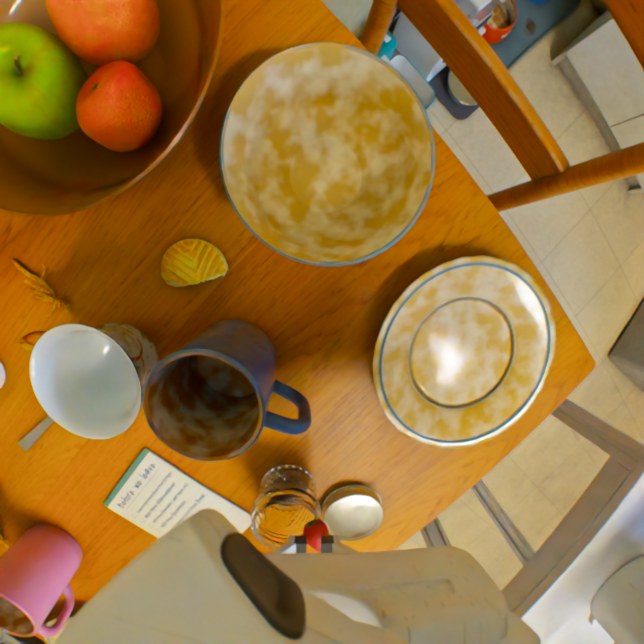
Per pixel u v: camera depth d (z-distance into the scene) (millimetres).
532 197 390
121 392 245
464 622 110
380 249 206
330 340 281
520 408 300
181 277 241
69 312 249
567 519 398
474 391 305
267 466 304
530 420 328
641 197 1064
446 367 295
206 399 255
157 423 187
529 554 700
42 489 285
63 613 272
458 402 306
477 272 266
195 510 304
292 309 271
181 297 258
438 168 257
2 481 277
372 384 296
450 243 273
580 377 324
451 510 1293
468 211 269
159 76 212
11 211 161
